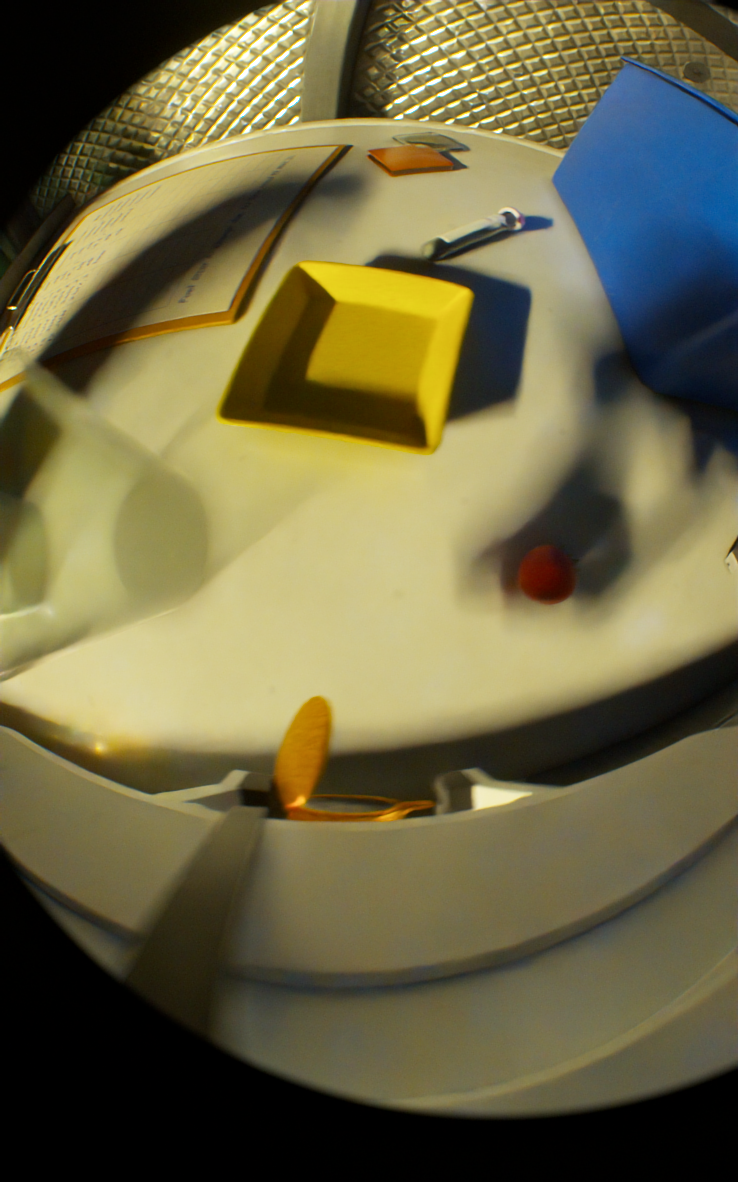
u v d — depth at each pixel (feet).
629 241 0.437
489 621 0.444
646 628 0.531
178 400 0.313
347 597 0.388
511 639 0.452
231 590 0.337
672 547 0.561
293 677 0.355
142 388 0.286
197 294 0.303
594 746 0.486
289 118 0.333
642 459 0.552
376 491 0.408
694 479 0.597
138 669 0.270
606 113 0.280
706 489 0.609
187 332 0.312
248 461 0.353
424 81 0.335
